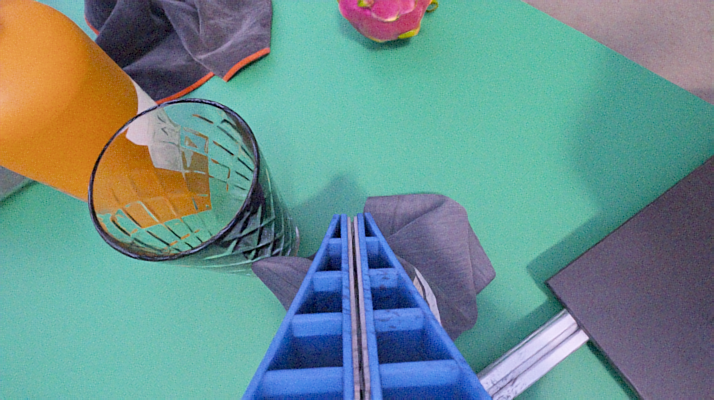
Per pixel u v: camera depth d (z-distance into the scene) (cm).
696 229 25.5
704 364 22.7
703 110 31.5
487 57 34.9
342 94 34.6
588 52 34.3
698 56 43.0
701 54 42.6
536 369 23.8
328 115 33.9
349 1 29.2
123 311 29.1
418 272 20.5
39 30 16.8
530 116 32.4
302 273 13.6
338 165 32.1
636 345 23.3
